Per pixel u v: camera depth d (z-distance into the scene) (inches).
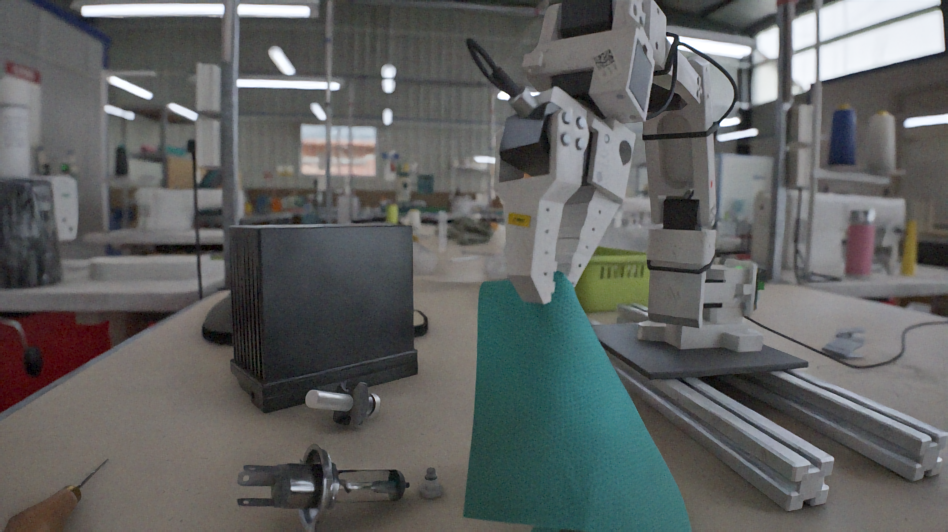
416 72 409.14
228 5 33.98
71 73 188.32
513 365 9.44
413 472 12.08
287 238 15.32
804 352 22.54
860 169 47.96
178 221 106.67
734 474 11.97
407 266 18.45
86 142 203.39
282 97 392.75
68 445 12.17
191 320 26.62
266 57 386.80
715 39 109.94
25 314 44.04
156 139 378.71
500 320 9.96
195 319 26.88
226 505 10.30
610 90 9.21
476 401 9.78
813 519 9.91
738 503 10.70
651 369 15.76
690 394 14.25
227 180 35.96
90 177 207.84
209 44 377.19
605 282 30.74
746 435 11.67
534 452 8.42
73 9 343.35
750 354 17.41
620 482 8.16
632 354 17.36
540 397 8.76
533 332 9.41
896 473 11.41
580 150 9.15
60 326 135.45
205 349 21.50
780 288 41.61
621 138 10.08
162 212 106.09
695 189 16.42
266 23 383.21
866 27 328.49
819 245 59.25
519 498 8.23
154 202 105.53
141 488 10.62
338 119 398.78
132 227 377.83
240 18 379.59
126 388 16.49
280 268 15.23
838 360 19.44
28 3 154.31
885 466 11.72
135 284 39.59
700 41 112.48
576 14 10.37
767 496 10.92
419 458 12.77
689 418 14.26
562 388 8.72
